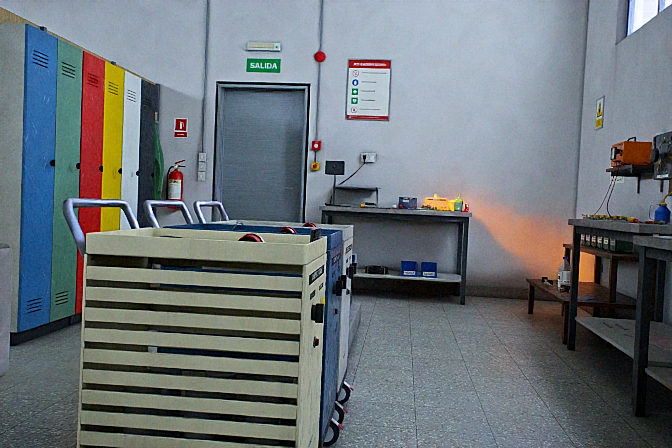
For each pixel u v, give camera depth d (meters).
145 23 6.752
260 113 6.792
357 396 2.951
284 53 6.601
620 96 5.187
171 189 6.596
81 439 1.553
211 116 6.703
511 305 5.971
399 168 6.506
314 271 1.625
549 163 6.345
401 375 3.348
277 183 6.793
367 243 6.562
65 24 6.846
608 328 3.775
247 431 1.508
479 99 6.401
